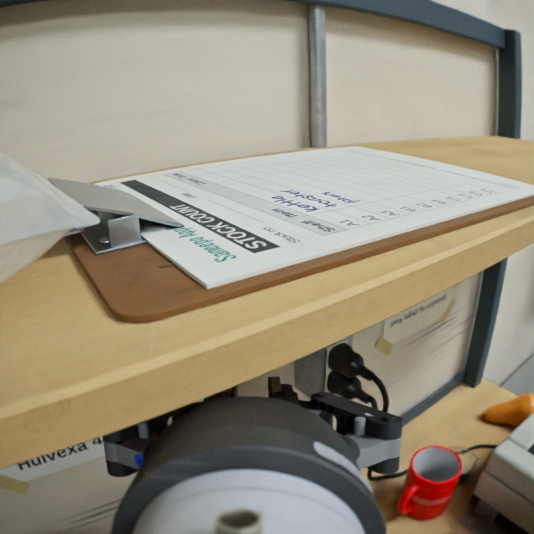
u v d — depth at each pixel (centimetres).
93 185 25.9
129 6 33.4
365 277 16.8
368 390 71.6
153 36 35.7
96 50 33.3
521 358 119.5
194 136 41.4
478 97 66.9
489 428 76.6
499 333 100.2
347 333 16.4
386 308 17.4
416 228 20.9
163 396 12.5
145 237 20.2
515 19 69.1
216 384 13.5
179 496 9.2
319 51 44.0
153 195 27.7
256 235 20.0
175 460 10.0
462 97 64.1
